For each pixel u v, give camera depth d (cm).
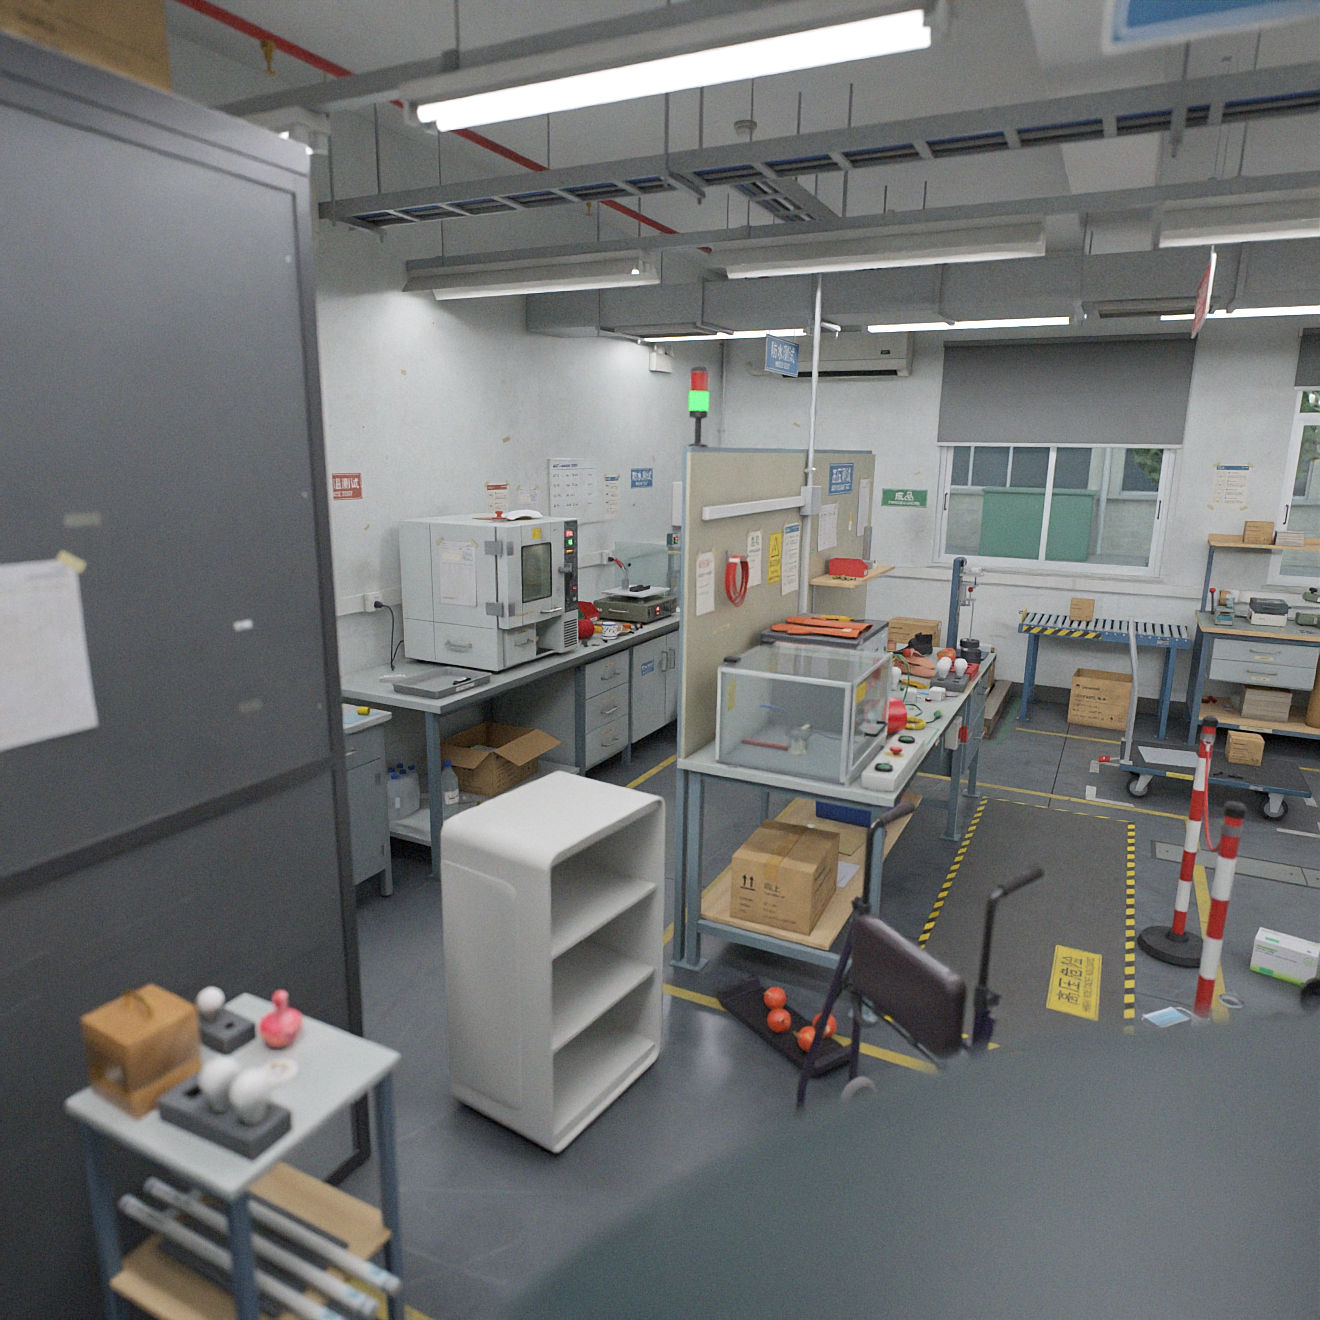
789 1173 39.2
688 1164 242.4
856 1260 30.1
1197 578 644.2
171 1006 156.6
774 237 349.4
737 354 763.5
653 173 298.3
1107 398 646.6
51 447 151.9
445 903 246.2
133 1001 157.9
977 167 458.4
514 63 193.4
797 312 452.4
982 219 316.3
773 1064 282.4
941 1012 215.4
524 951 232.8
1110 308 395.6
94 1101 154.4
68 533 155.9
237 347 180.7
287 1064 163.9
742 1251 33.9
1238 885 405.6
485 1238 218.7
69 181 149.7
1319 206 272.2
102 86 151.6
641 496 670.0
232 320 179.1
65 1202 169.0
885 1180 34.6
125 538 164.9
